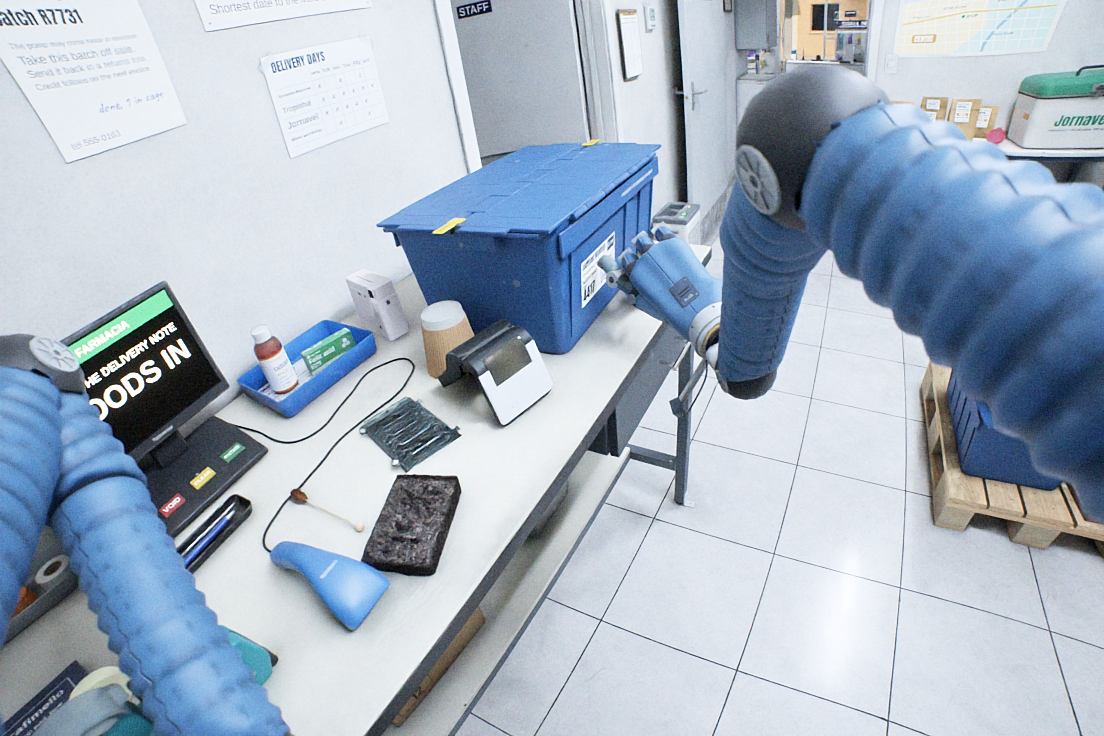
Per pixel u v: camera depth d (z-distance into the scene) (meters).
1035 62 2.295
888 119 0.221
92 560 0.324
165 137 0.739
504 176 1.009
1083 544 1.243
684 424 1.487
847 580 1.345
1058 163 2.468
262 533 0.662
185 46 0.724
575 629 1.394
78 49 0.603
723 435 1.932
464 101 1.347
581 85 2.128
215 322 0.903
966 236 0.182
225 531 0.648
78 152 0.633
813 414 1.936
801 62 5.439
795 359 2.237
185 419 0.756
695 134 2.813
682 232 2.597
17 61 0.556
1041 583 1.181
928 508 1.470
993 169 0.180
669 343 1.067
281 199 0.970
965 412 1.419
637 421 0.979
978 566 1.265
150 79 0.691
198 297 0.862
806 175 0.258
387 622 0.534
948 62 2.495
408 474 0.683
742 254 0.403
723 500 1.683
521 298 0.863
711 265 3.111
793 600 1.337
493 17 2.103
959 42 2.414
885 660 1.128
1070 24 2.157
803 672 1.161
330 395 0.918
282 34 0.866
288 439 0.829
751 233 0.365
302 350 1.047
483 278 0.874
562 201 0.817
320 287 1.105
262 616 0.551
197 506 0.698
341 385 0.940
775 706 1.107
